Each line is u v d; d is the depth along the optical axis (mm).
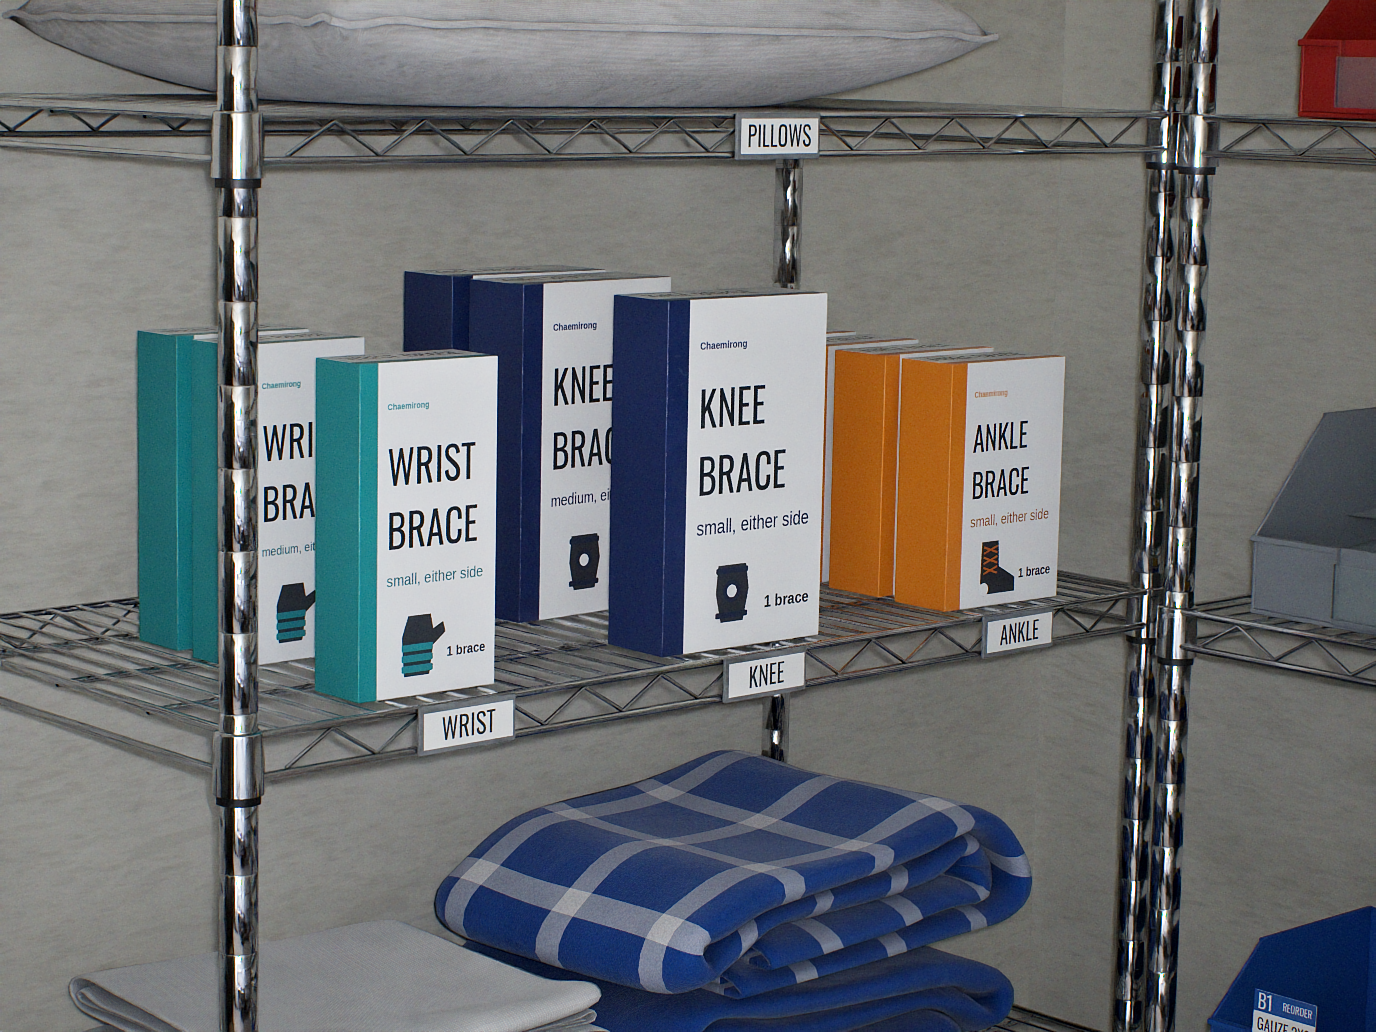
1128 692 2538
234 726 1925
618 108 2155
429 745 2023
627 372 2195
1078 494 3111
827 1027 2426
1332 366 2873
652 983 2318
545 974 2451
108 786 2426
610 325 2337
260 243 2459
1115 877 3118
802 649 2247
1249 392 2945
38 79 2308
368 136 2517
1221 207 2951
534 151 2636
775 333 2223
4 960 2381
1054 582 2467
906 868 2474
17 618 2317
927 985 2489
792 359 2237
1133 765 2540
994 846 2550
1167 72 2457
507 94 2095
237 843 1936
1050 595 2466
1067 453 3117
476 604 2073
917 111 2271
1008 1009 2559
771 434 2233
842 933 2402
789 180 2778
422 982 2278
